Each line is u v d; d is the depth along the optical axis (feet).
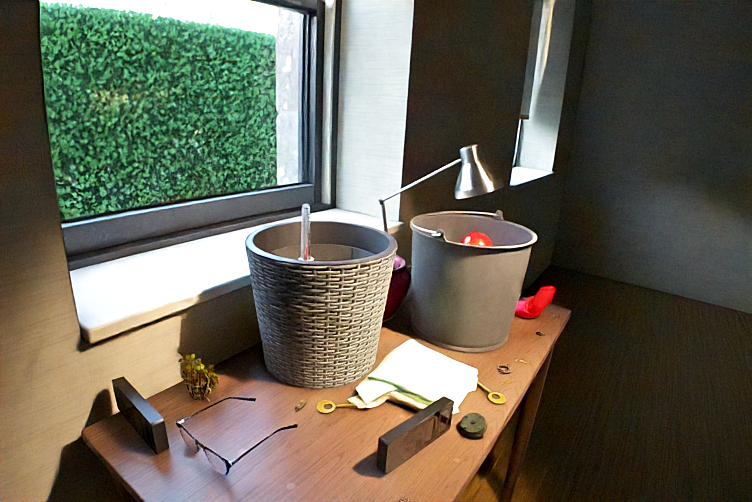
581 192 12.087
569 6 9.266
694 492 4.844
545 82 10.011
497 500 4.817
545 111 10.180
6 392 1.931
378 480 2.049
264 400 2.574
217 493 1.903
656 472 5.205
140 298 2.558
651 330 9.137
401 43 4.236
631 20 10.270
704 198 10.314
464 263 2.957
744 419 6.176
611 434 5.930
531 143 10.557
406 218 4.916
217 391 2.623
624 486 5.000
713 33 9.279
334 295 2.493
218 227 3.922
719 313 10.139
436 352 3.045
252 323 3.284
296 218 4.616
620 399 6.734
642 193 11.167
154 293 2.638
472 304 3.060
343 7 4.512
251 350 3.095
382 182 4.767
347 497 1.942
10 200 1.798
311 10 4.416
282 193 4.633
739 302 10.320
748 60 8.982
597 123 11.403
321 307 2.451
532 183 9.175
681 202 10.656
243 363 2.932
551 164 10.403
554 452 5.585
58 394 2.164
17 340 1.941
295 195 4.804
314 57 4.580
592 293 11.044
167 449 2.116
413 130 4.595
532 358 3.196
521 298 4.265
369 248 3.121
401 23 4.181
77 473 2.327
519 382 2.893
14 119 1.733
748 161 9.531
